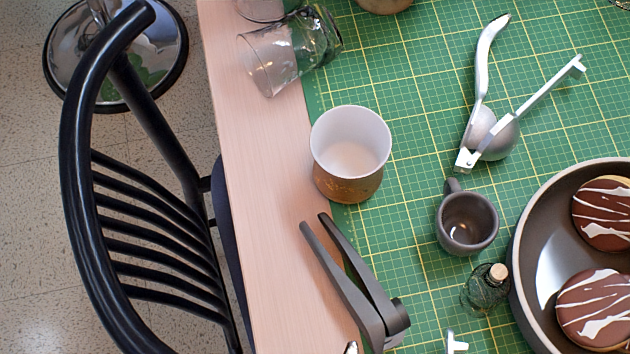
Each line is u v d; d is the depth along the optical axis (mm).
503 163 825
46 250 1541
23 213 1574
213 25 901
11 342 1460
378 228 792
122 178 1610
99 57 804
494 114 850
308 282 770
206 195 1596
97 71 801
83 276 706
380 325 714
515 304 704
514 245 712
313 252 783
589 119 849
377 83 866
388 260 777
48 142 1645
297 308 758
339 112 754
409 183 814
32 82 1709
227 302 1162
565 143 836
